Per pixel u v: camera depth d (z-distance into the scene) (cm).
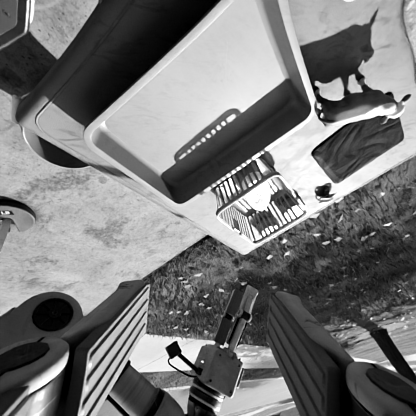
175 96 37.7
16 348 6.6
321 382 7.1
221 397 48.1
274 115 44.3
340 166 58.7
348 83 44.0
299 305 11.3
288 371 9.6
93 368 7.3
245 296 54.9
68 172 127.7
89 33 31.0
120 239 174.8
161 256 202.7
